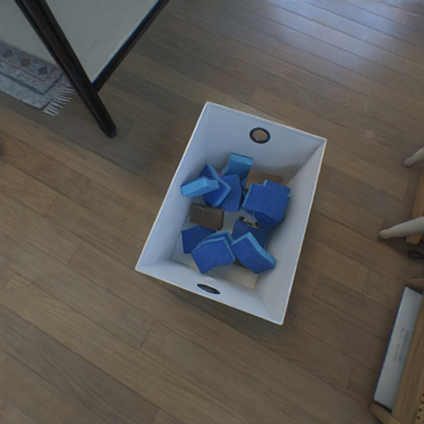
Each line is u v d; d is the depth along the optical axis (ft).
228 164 2.365
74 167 2.639
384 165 2.724
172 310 2.256
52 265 2.346
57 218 2.476
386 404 2.014
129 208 2.522
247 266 2.107
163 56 3.094
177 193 1.970
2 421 1.990
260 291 2.124
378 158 2.747
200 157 2.324
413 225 2.062
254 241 1.990
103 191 2.568
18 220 2.463
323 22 3.320
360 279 2.370
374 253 2.443
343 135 2.822
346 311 2.285
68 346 2.154
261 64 3.091
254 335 2.211
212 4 3.371
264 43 3.190
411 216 2.547
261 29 3.260
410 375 1.695
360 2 3.444
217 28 3.247
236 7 3.366
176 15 3.299
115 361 2.129
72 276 2.322
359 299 2.317
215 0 3.395
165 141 2.749
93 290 2.290
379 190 2.637
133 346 2.167
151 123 2.812
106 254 2.386
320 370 2.142
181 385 2.089
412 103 2.970
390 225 2.529
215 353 2.164
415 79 3.079
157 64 3.056
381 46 3.220
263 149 2.222
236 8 3.360
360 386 2.115
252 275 2.347
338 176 2.674
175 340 2.186
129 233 2.449
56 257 2.368
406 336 2.162
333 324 2.250
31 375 2.087
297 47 3.184
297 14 3.355
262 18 3.317
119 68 3.027
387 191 2.636
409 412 1.579
